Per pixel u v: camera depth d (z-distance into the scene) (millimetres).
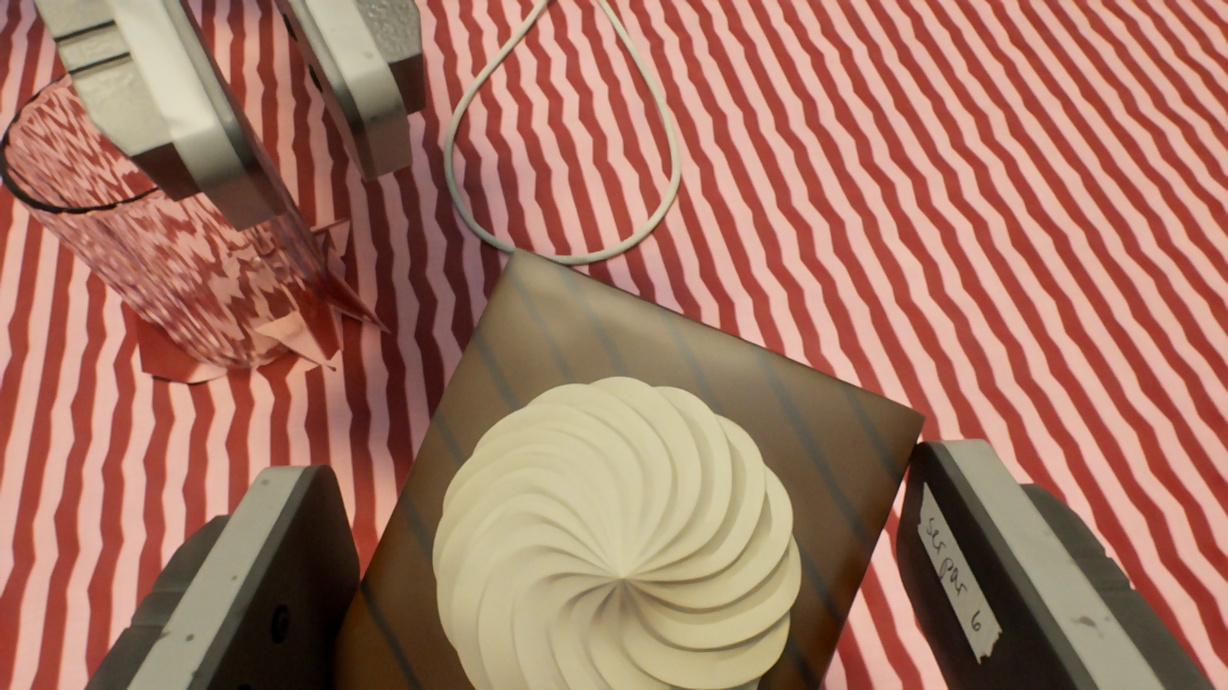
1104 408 280
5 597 252
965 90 365
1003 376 288
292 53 386
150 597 76
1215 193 331
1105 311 302
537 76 375
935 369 290
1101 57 376
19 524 264
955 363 291
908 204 330
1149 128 351
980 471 82
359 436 278
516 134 355
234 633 67
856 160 344
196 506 267
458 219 330
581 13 394
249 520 79
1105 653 62
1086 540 78
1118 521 259
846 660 238
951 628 82
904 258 316
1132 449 272
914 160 343
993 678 73
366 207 334
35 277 318
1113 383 286
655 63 378
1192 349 292
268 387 288
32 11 406
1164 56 376
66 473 274
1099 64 373
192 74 80
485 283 313
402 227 328
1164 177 336
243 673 68
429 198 336
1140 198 330
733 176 340
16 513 266
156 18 80
